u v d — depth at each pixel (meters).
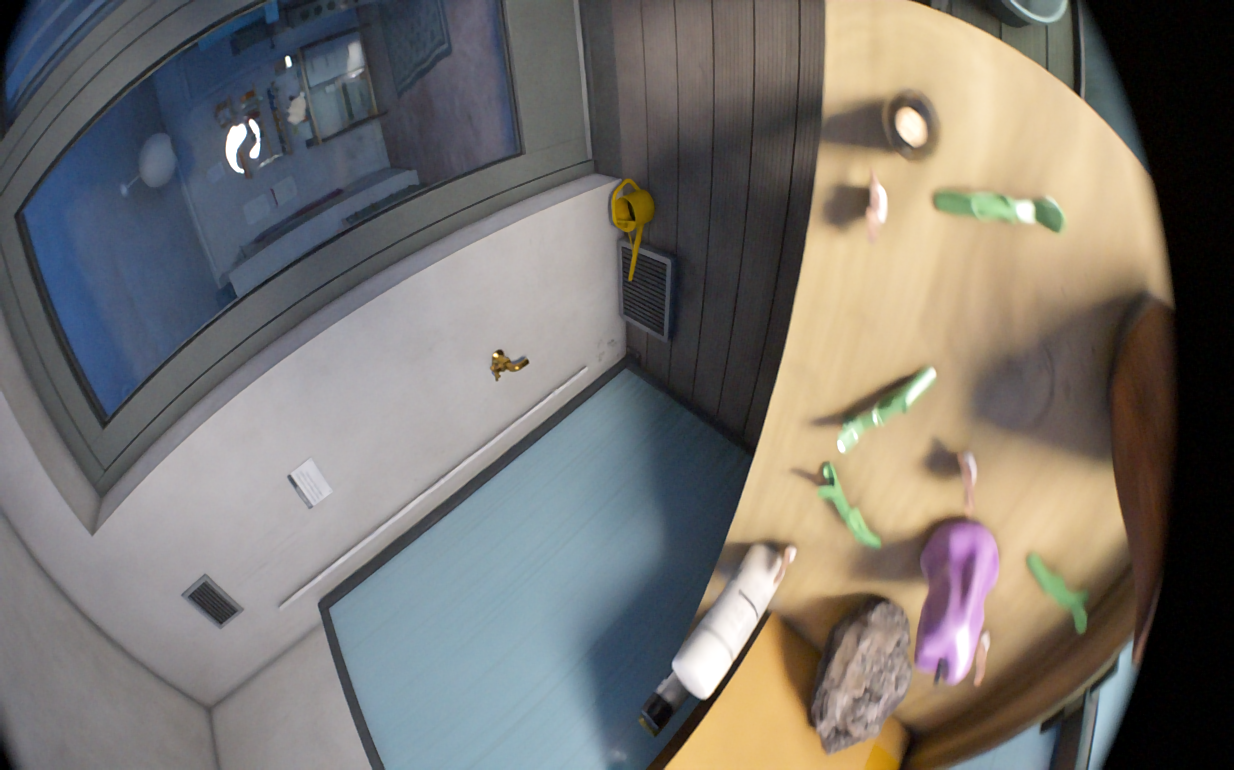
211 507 0.821
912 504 0.258
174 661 0.786
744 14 0.740
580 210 1.380
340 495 1.154
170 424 0.767
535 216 1.260
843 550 0.354
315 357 0.938
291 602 1.110
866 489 0.305
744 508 0.482
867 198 0.209
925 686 0.269
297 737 0.947
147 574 0.671
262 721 0.963
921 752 0.250
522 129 1.257
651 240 1.481
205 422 0.748
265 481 0.940
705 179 1.147
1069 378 0.085
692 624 0.758
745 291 1.221
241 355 0.896
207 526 0.823
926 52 0.114
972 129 0.110
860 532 0.306
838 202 0.232
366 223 1.038
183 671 0.822
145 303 1.345
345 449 1.111
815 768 0.331
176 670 0.796
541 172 1.385
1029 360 0.121
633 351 1.892
